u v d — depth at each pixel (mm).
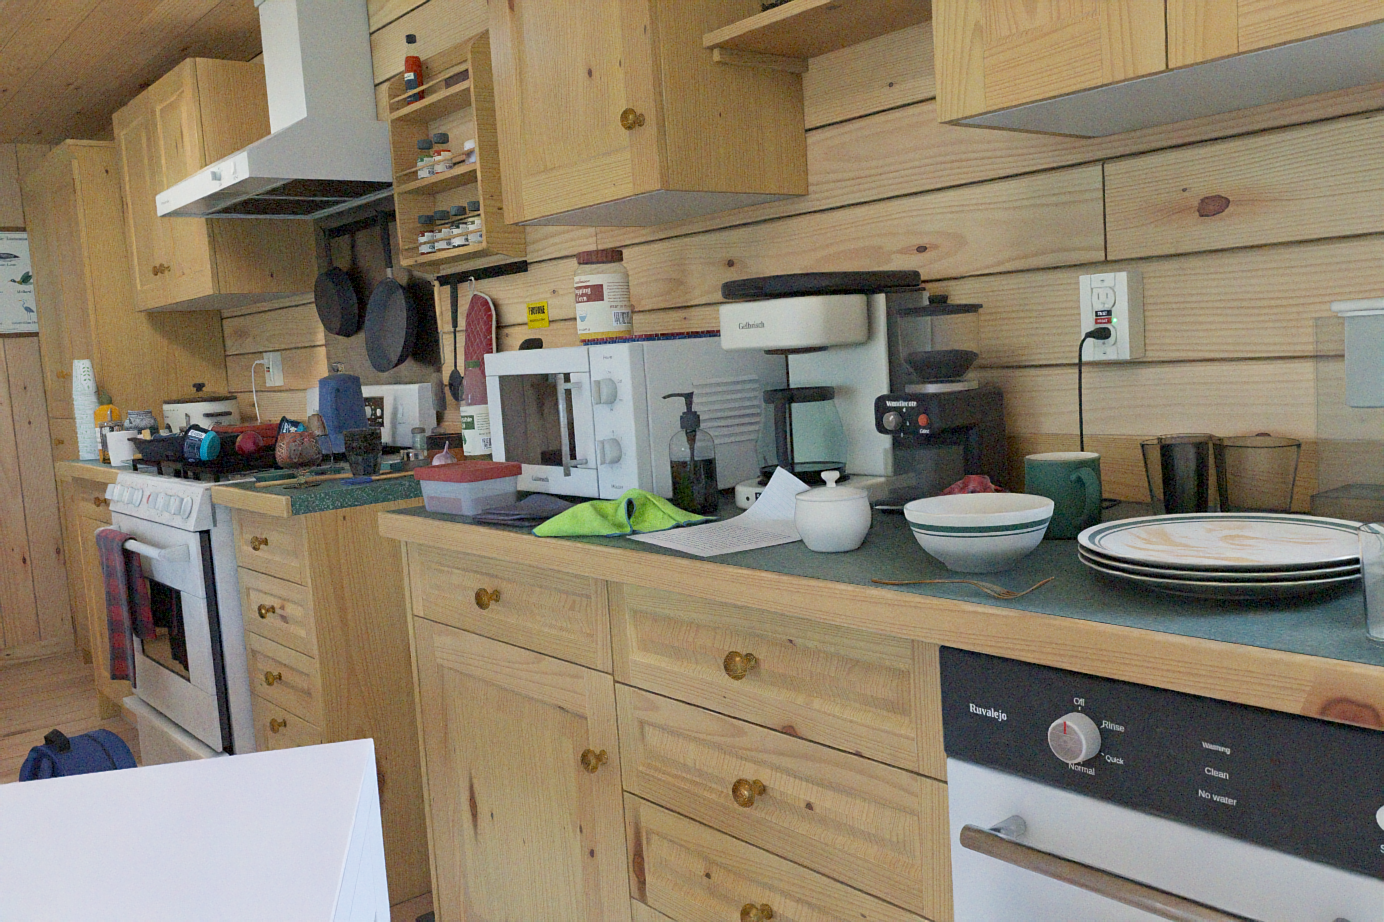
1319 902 877
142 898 354
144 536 3055
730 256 2181
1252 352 1459
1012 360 1731
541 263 2680
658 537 1558
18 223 4991
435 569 1986
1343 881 862
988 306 1753
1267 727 888
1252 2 1102
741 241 2154
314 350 3750
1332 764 854
